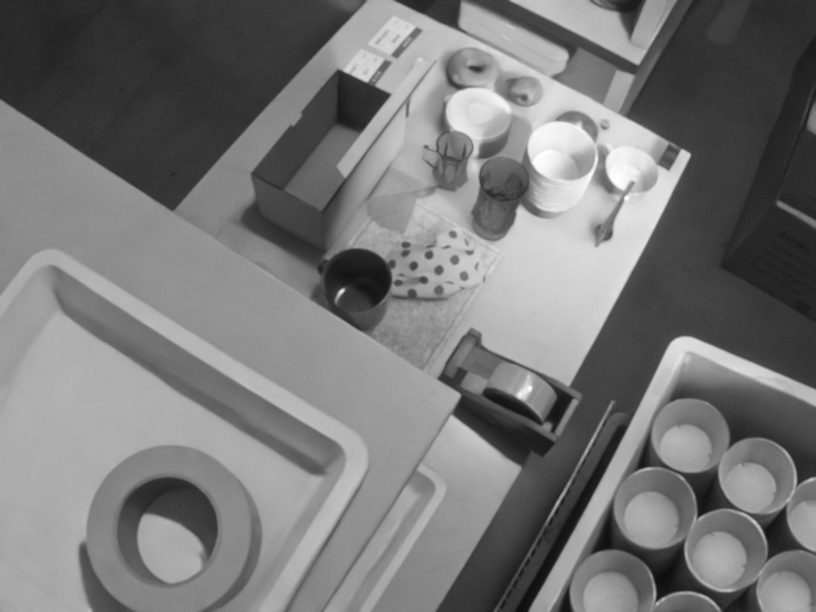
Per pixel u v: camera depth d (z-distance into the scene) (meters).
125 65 2.305
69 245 0.639
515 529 1.735
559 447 1.822
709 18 2.479
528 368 1.083
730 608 1.090
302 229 1.220
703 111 2.290
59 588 0.510
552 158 1.227
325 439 0.528
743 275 2.016
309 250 1.249
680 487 0.984
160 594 0.470
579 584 0.973
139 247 0.640
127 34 2.364
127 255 0.637
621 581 0.988
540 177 1.165
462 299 1.214
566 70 2.094
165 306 0.617
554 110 1.390
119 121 2.207
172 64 2.307
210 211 1.276
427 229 1.267
